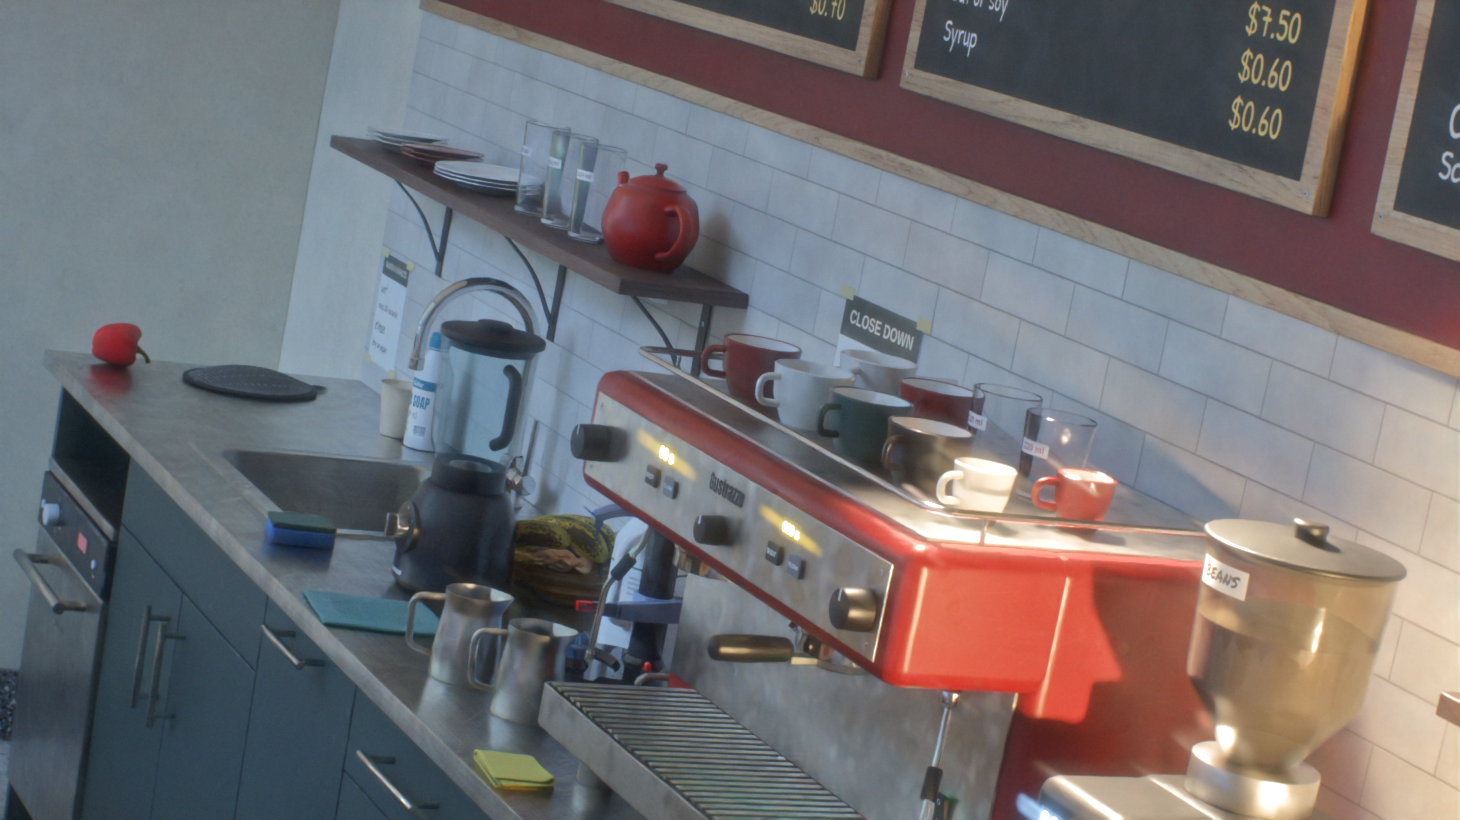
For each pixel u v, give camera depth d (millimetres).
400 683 3682
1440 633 2864
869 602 2807
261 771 4168
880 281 3896
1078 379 3468
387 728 3747
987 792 2905
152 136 5825
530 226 4500
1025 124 3563
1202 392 3250
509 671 3611
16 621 5938
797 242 4106
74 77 5726
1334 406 3043
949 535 2834
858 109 3978
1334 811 2982
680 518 3191
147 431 4808
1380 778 2923
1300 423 3091
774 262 4161
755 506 3043
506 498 4148
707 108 4389
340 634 3848
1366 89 3030
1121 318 3400
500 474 4135
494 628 3618
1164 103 3309
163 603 4654
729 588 3423
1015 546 2849
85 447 5369
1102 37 3430
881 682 3104
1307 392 3085
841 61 3981
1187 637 2928
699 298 4184
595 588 4269
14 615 5933
